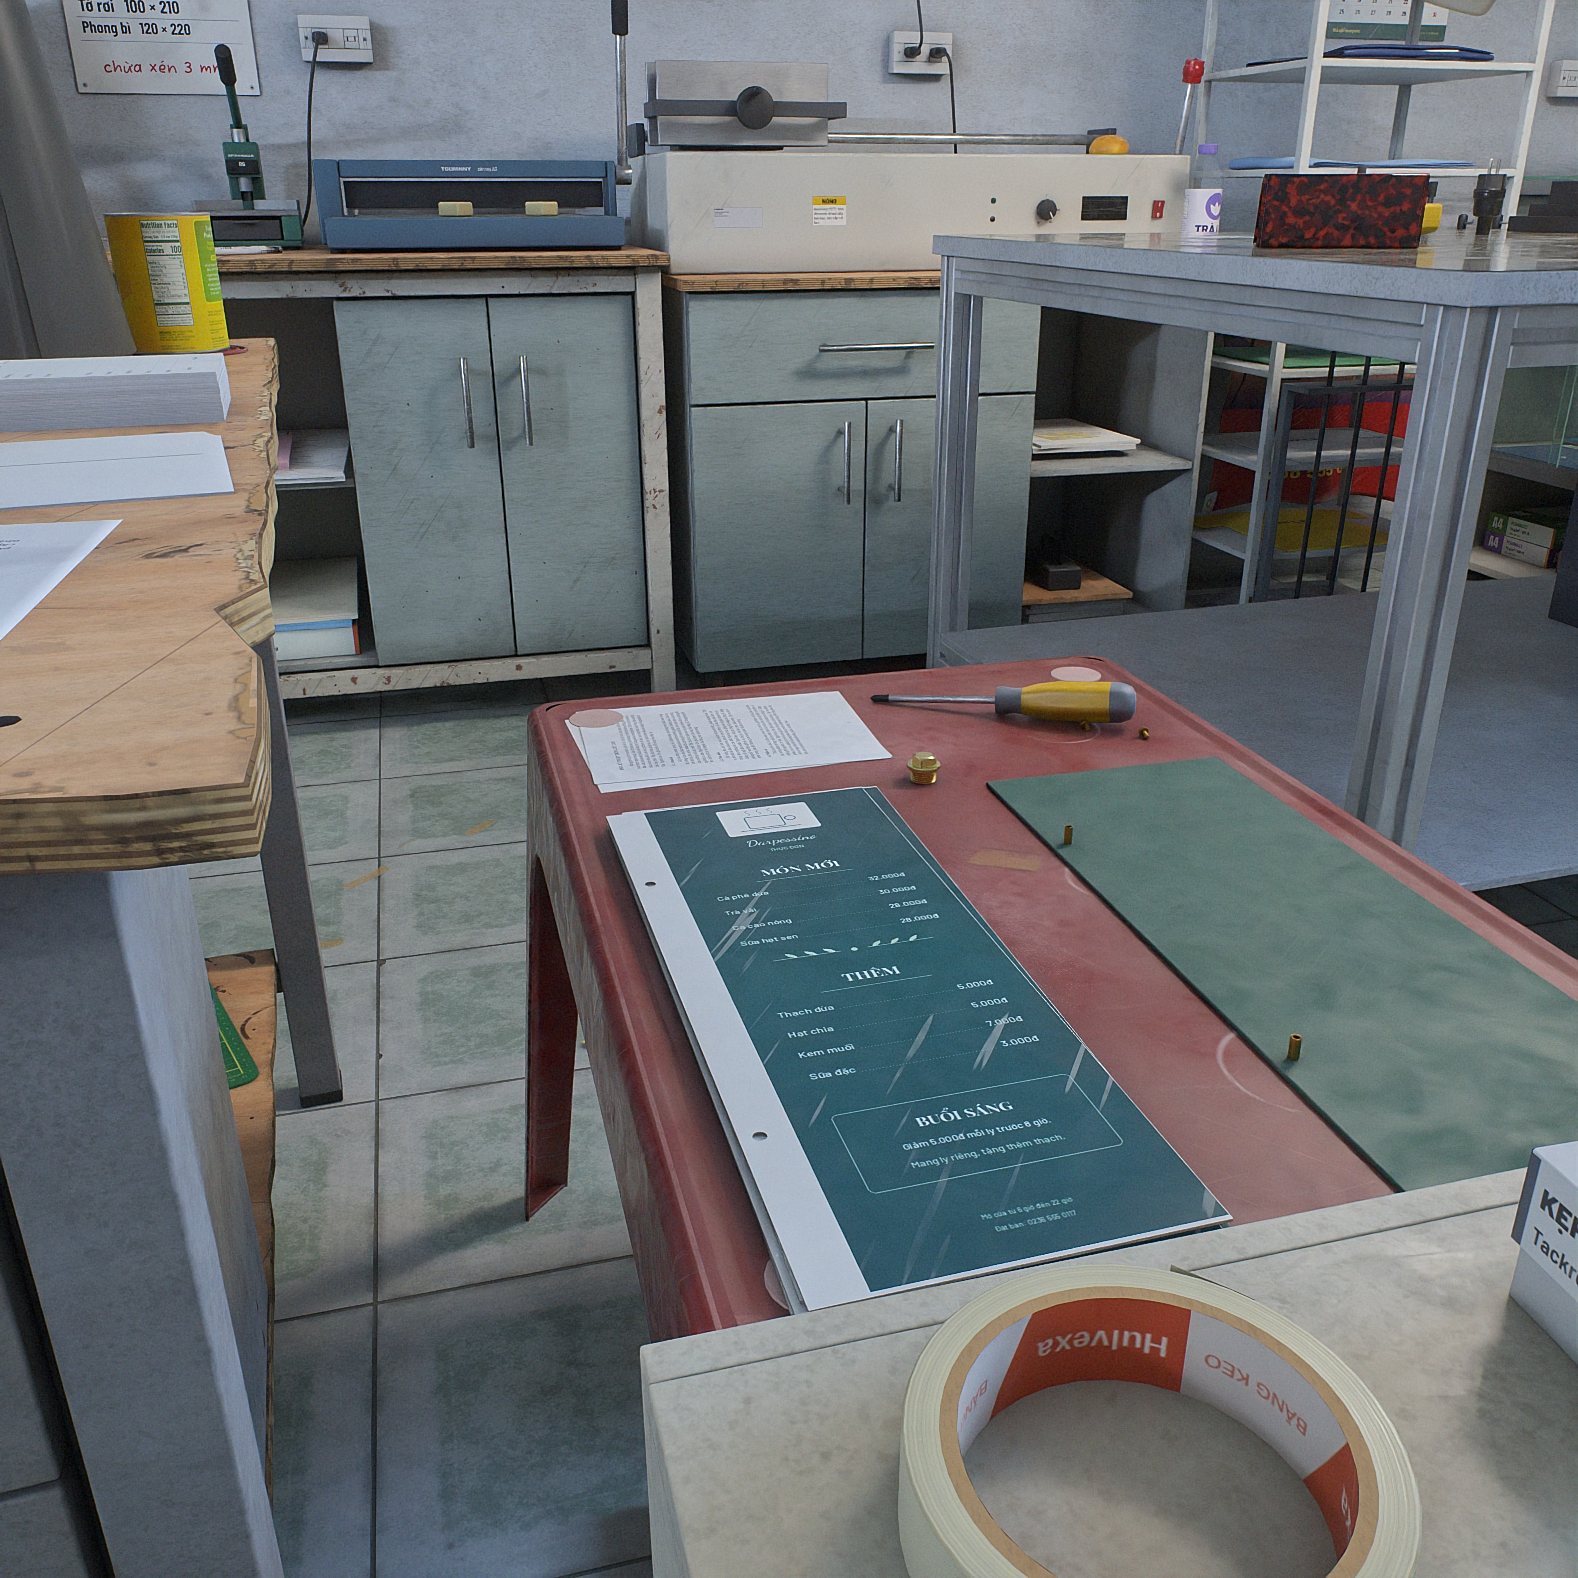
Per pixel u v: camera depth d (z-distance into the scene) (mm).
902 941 731
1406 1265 352
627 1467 1037
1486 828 1513
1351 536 2743
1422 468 1170
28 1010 349
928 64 2750
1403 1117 604
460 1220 1287
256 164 2411
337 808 2149
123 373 770
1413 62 2332
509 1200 1312
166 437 706
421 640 2392
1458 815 1544
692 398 2332
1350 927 761
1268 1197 561
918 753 955
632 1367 1126
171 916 751
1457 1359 323
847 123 2786
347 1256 1243
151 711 347
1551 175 3233
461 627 2402
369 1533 986
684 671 2762
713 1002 676
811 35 2708
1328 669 2017
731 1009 671
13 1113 357
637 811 890
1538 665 2033
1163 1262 353
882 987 688
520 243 2270
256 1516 442
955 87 2814
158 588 455
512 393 2280
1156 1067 644
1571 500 3560
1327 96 3023
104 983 352
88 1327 387
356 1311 1182
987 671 1177
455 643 2410
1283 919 769
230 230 2314
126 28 2414
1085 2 2819
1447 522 1162
